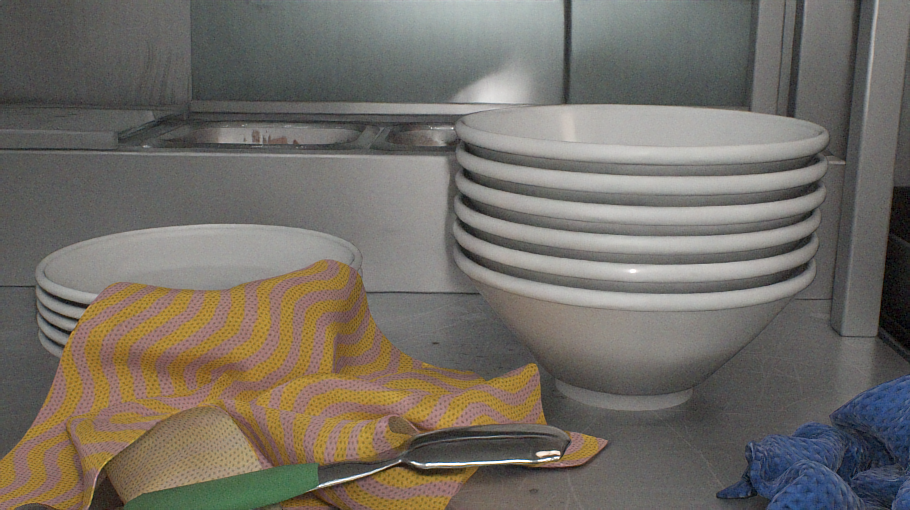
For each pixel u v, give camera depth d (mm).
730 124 636
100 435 425
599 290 501
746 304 505
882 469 450
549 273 508
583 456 506
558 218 501
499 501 466
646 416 563
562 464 497
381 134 870
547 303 516
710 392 598
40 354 650
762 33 926
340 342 585
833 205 769
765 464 442
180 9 986
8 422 547
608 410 571
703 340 522
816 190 532
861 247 684
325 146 793
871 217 679
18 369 624
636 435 538
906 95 955
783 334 704
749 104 946
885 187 675
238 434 421
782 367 641
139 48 995
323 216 780
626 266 492
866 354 666
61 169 777
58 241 790
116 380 543
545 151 496
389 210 778
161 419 415
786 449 446
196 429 438
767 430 546
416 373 568
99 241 675
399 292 796
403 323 720
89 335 534
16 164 777
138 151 774
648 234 493
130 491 436
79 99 1008
